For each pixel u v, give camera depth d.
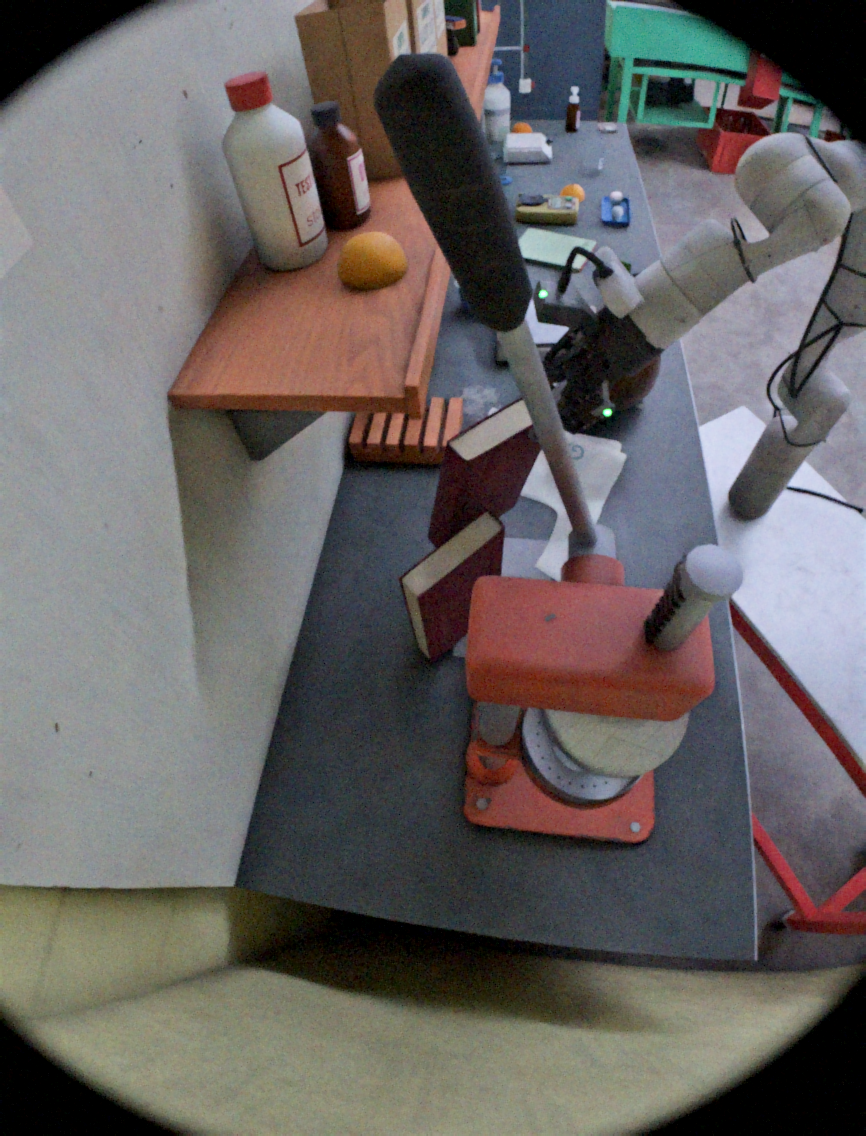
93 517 0.403
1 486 0.317
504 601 0.332
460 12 0.915
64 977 0.398
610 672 0.303
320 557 0.933
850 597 0.928
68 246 0.344
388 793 0.725
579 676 0.305
